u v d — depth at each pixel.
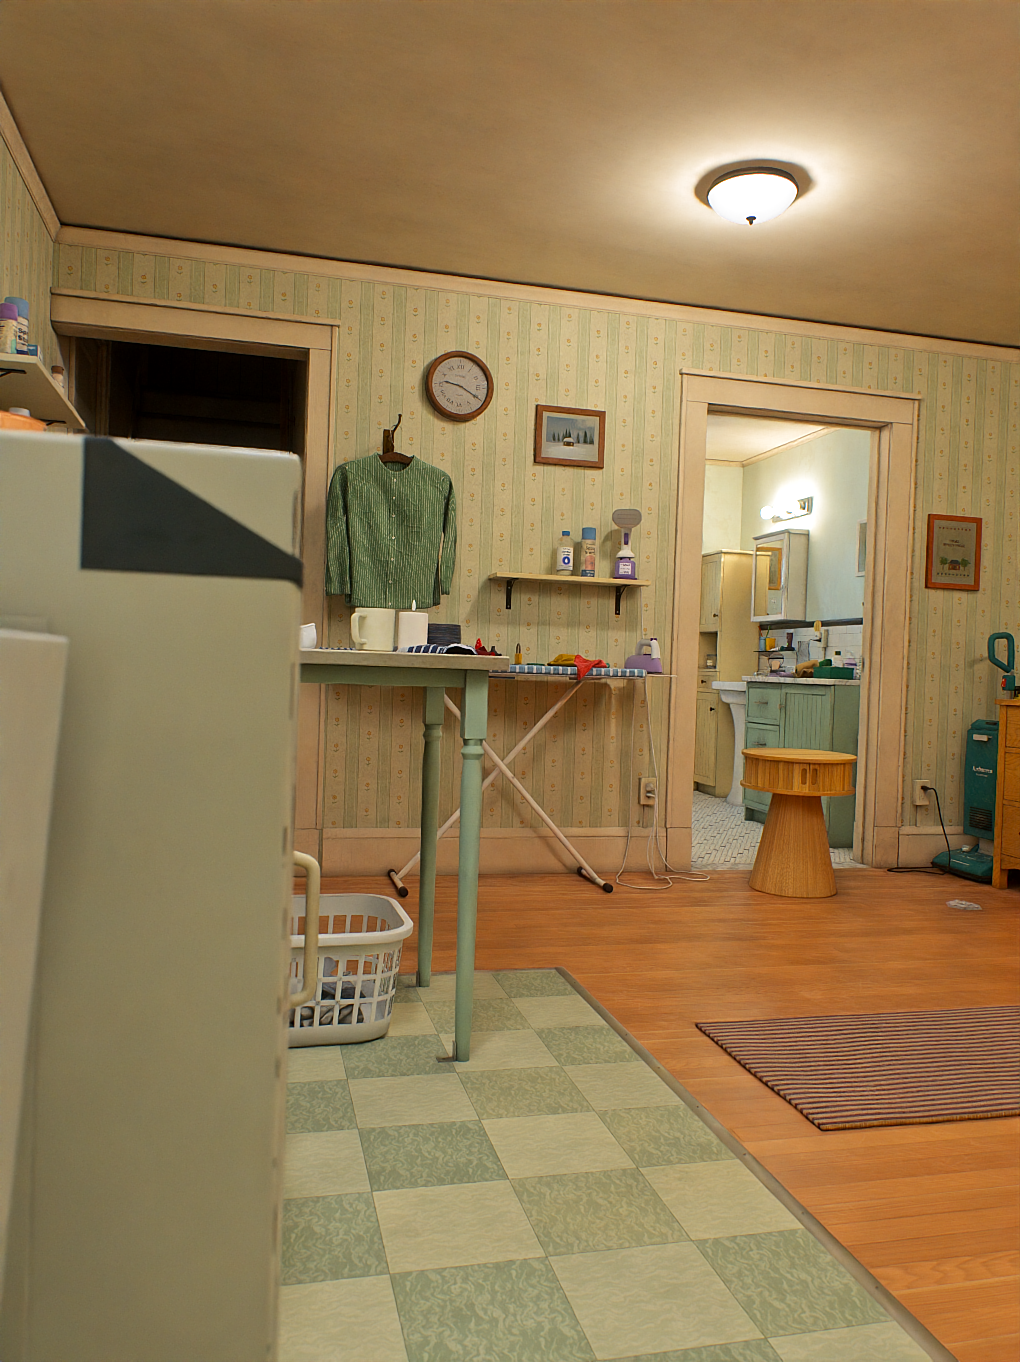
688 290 4.249
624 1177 1.733
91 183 3.472
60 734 0.495
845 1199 1.685
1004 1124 1.995
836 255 3.847
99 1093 0.503
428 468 3.912
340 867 4.095
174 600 0.506
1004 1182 1.762
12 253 3.206
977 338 4.712
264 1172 0.523
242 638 0.515
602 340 4.331
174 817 0.509
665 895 3.954
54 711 0.418
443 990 2.699
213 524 0.509
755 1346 1.307
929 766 4.764
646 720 4.418
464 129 3.039
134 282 3.877
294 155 3.231
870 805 4.723
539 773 4.307
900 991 2.831
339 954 2.250
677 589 4.412
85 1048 0.501
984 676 4.825
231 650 0.513
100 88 2.888
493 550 4.237
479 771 2.207
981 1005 2.732
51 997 0.497
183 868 0.510
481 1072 2.161
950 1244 1.561
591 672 3.927
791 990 2.805
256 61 2.731
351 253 3.988
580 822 4.356
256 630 0.516
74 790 0.497
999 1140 1.924
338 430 4.073
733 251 3.843
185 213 3.681
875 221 3.551
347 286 4.069
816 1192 1.705
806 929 3.495
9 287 3.182
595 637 4.354
